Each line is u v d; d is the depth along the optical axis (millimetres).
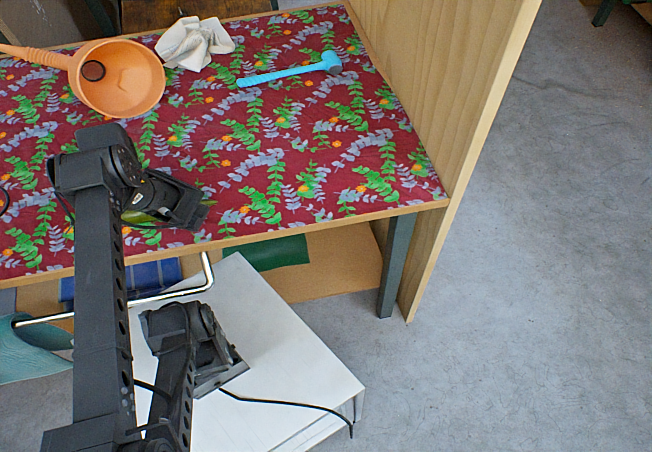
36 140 918
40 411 1436
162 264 1370
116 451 344
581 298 1536
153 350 705
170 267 1366
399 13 802
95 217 517
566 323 1498
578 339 1472
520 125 1897
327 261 1378
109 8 2091
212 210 822
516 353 1459
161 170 868
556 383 1411
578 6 2232
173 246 790
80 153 575
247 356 856
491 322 1510
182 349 640
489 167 1804
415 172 842
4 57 1042
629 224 1659
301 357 851
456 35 624
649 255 1599
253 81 950
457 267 1608
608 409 1370
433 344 1484
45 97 974
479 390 1411
